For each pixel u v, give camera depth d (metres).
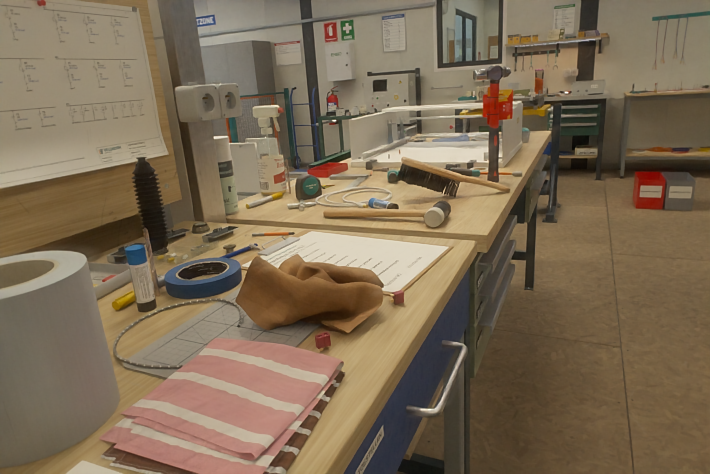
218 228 1.021
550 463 1.528
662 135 5.389
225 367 0.523
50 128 0.846
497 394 1.872
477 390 1.904
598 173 5.178
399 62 6.357
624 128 5.068
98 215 0.942
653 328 2.254
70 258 0.469
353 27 6.471
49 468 0.414
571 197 4.597
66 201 0.881
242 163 1.906
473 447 1.616
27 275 0.476
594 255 3.164
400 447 0.573
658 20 5.106
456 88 6.155
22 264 0.473
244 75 6.865
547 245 3.402
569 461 1.530
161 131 1.067
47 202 0.850
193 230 1.073
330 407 0.466
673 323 2.284
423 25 6.098
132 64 0.987
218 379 0.502
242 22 7.138
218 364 0.529
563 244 3.399
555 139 3.940
